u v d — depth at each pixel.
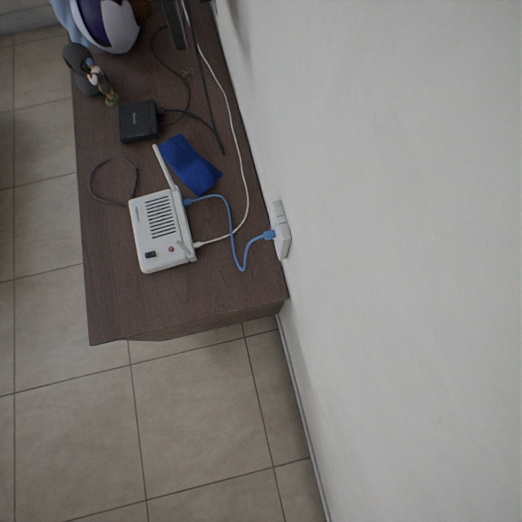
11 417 1.105
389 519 0.288
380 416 0.246
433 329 0.142
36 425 1.095
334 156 0.216
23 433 1.089
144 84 0.828
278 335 1.160
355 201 0.199
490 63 0.083
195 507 1.008
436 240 0.125
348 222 0.220
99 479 1.040
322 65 0.198
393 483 0.252
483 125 0.090
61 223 1.322
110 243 0.697
